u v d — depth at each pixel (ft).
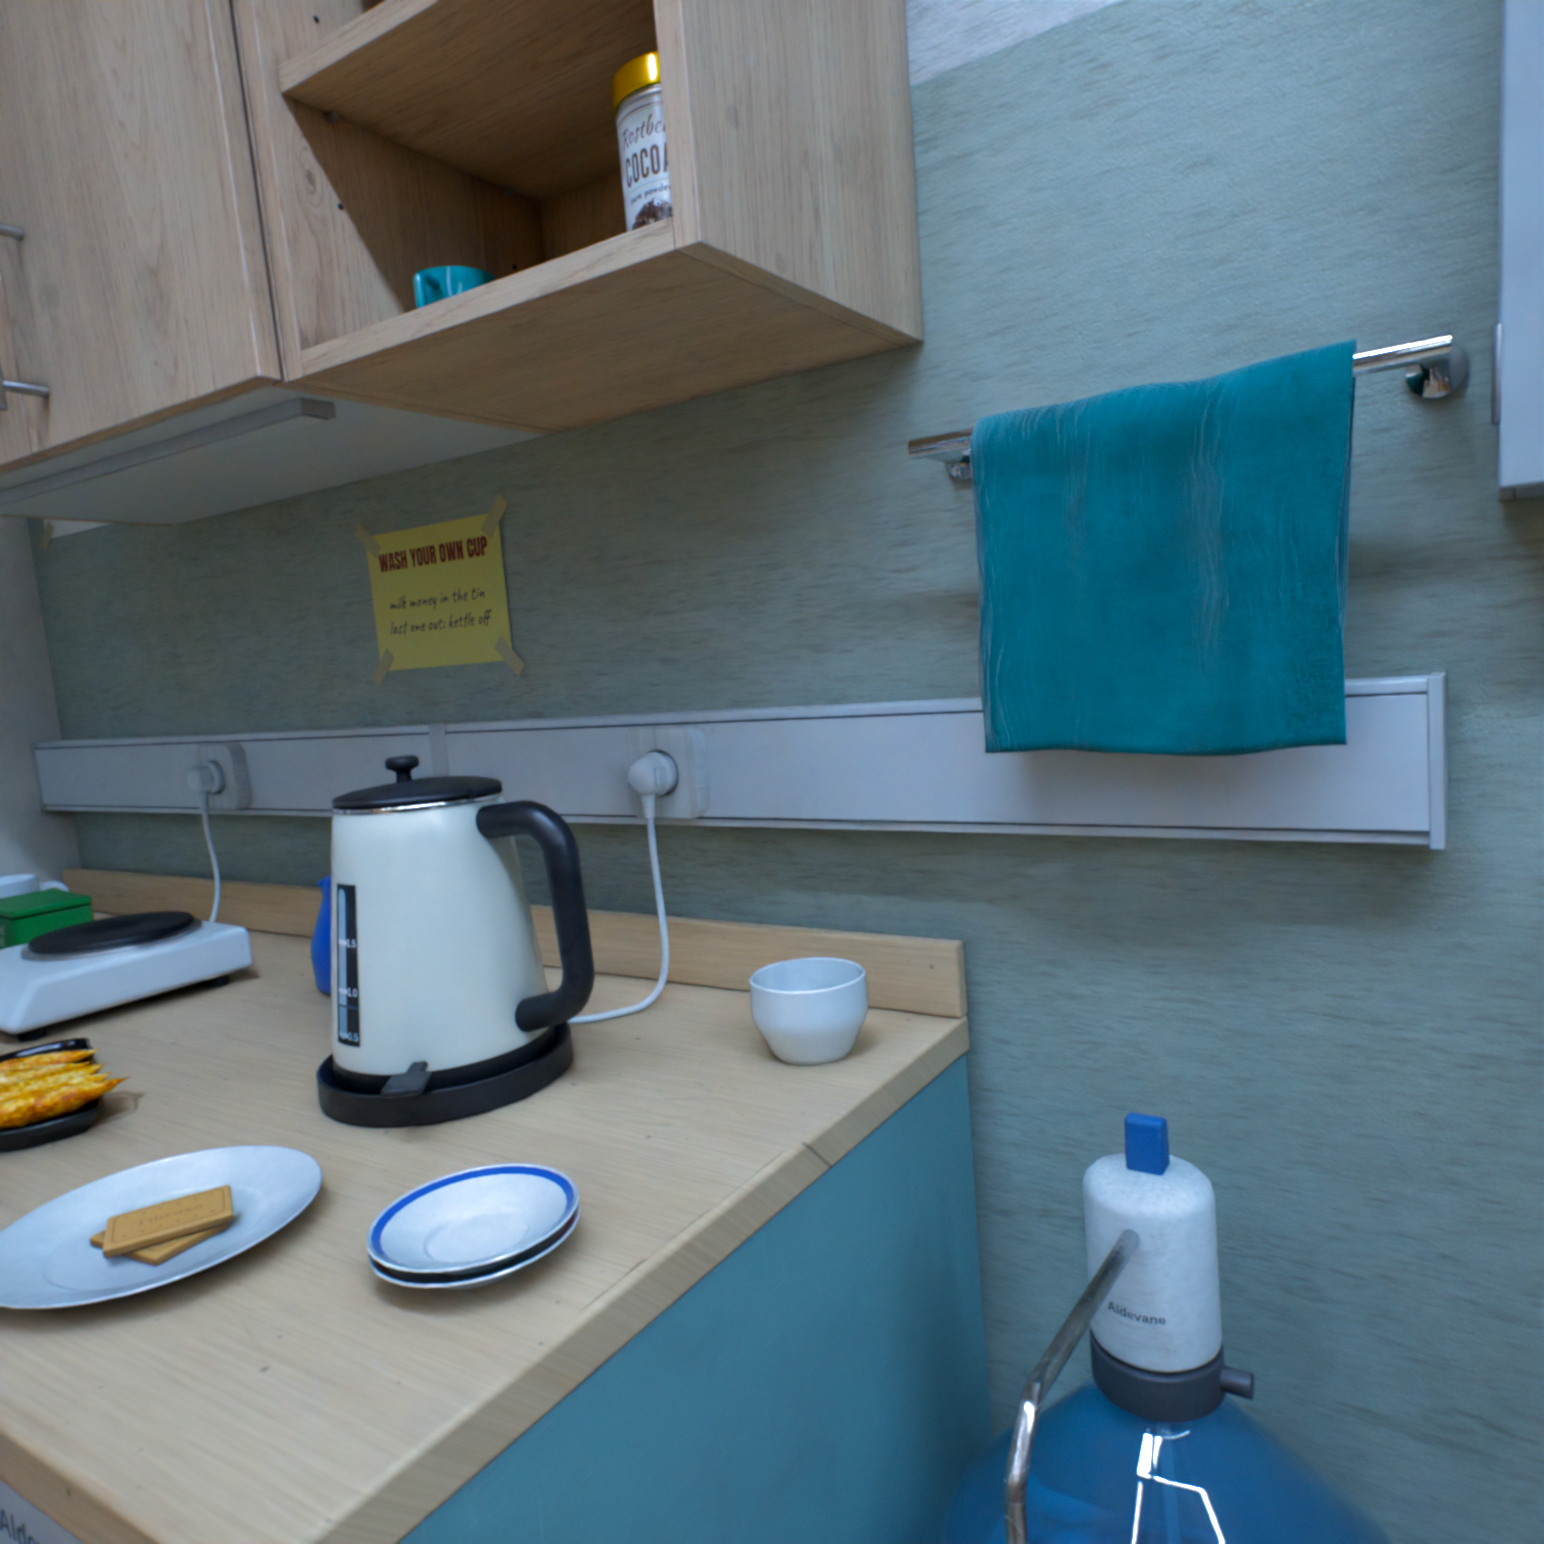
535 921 3.609
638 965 3.382
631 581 3.325
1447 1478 2.412
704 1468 1.899
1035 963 2.771
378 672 4.021
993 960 2.833
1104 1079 2.712
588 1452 1.661
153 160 2.688
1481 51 2.056
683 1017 2.986
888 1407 2.462
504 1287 1.744
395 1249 1.764
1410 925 2.302
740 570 3.102
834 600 2.949
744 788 3.034
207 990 3.670
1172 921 2.569
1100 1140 2.739
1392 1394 2.449
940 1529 2.678
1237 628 2.097
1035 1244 2.877
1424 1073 2.326
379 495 3.902
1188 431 2.140
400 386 2.741
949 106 2.604
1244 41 2.259
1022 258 2.557
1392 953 2.328
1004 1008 2.834
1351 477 2.253
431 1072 2.427
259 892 4.474
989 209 2.584
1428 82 2.104
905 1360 2.534
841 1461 2.287
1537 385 1.872
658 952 3.330
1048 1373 1.591
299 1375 1.569
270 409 2.841
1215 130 2.307
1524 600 2.124
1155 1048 2.632
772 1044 2.581
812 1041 2.522
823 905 3.099
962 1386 2.796
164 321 2.758
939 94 2.614
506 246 3.134
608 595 3.383
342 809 2.471
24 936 4.347
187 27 2.546
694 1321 1.878
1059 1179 2.814
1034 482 2.327
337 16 2.693
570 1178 1.914
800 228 2.226
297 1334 1.668
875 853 2.983
